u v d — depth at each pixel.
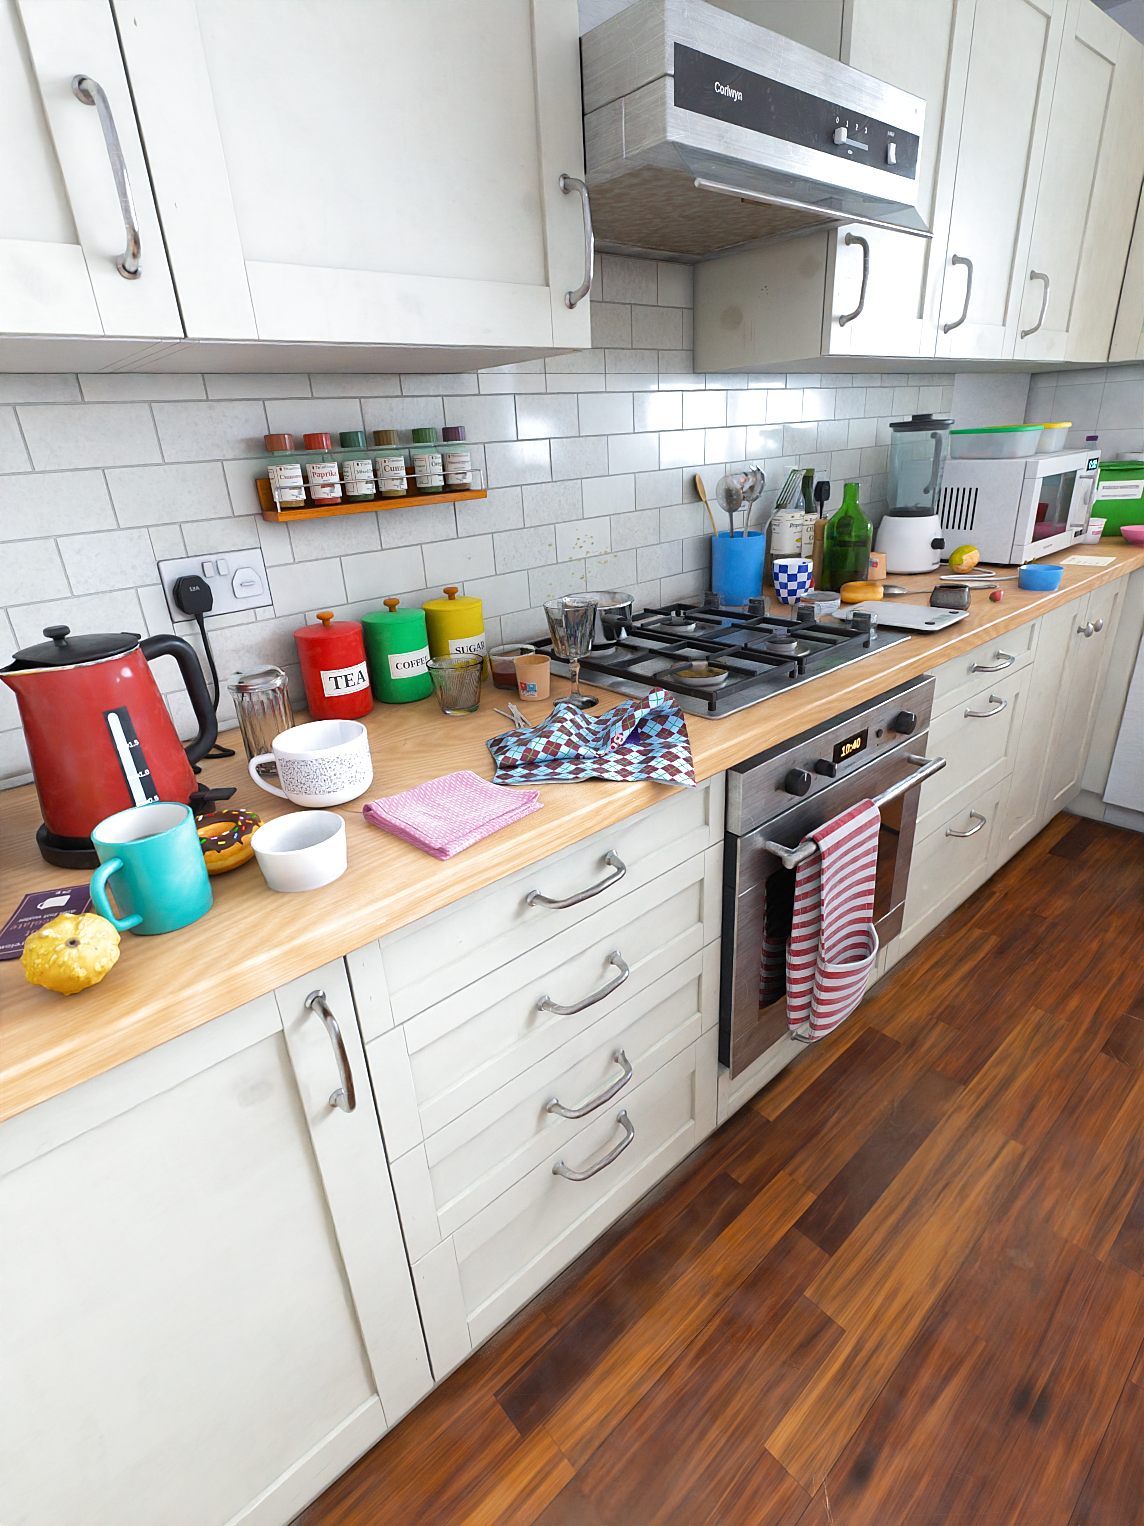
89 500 0.990
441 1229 0.952
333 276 0.811
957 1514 0.967
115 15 0.646
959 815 1.789
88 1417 0.704
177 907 0.683
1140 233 2.178
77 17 0.629
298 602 1.205
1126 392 2.561
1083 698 2.246
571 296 1.001
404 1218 0.902
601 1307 1.220
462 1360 1.154
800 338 1.440
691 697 1.182
